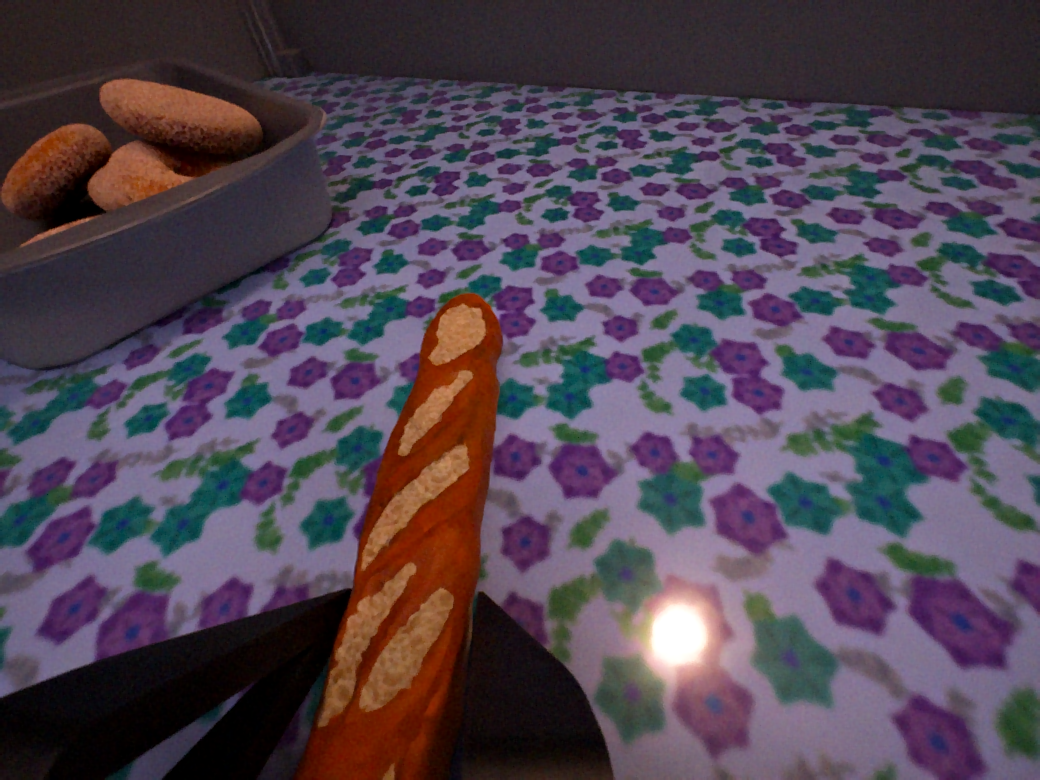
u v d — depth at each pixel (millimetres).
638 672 120
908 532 138
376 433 181
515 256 257
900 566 132
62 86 369
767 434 165
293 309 242
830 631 122
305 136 233
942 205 253
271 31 552
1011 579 127
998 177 268
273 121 299
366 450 176
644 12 377
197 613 140
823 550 136
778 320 204
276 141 313
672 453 163
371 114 448
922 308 201
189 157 294
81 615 143
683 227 262
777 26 346
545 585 137
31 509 171
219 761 85
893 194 265
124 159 266
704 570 136
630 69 413
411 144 385
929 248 229
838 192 272
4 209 364
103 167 324
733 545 140
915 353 184
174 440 188
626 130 364
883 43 326
